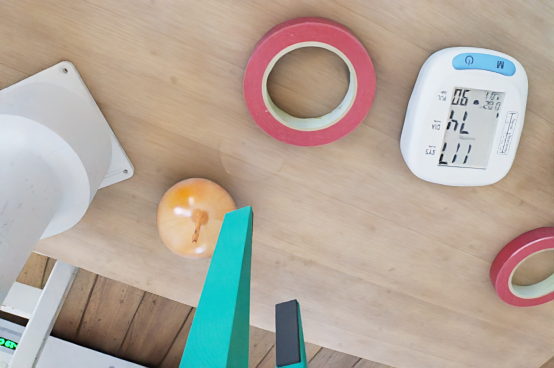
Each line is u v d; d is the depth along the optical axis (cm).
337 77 42.2
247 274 14.2
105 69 41.7
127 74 42.0
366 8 38.8
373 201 49.6
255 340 175.5
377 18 39.3
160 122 44.6
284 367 17.5
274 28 39.2
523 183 48.4
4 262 29.5
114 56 41.1
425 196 49.3
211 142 45.8
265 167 47.3
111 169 46.8
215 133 45.3
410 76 42.1
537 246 50.7
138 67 41.6
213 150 46.3
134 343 177.2
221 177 48.0
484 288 56.9
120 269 54.9
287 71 41.9
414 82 42.4
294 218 50.8
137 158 46.8
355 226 51.4
